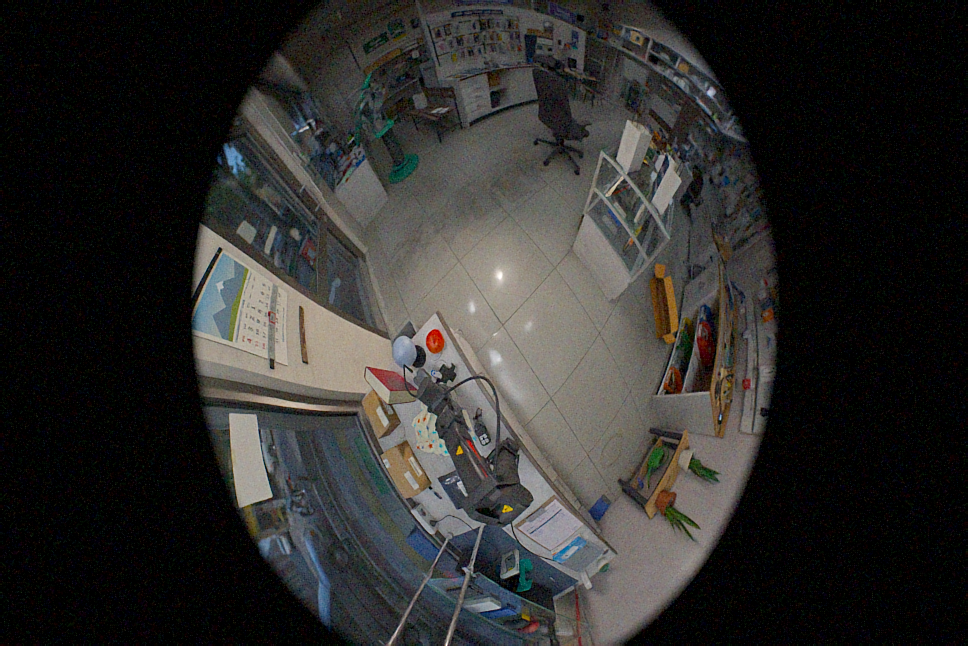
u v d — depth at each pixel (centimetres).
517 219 165.9
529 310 146.1
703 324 55.3
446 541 45.7
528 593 24.0
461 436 35.0
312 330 50.3
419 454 65.3
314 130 82.9
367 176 153.4
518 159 186.5
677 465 34.2
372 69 125.3
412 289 165.1
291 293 38.8
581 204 161.9
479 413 66.9
